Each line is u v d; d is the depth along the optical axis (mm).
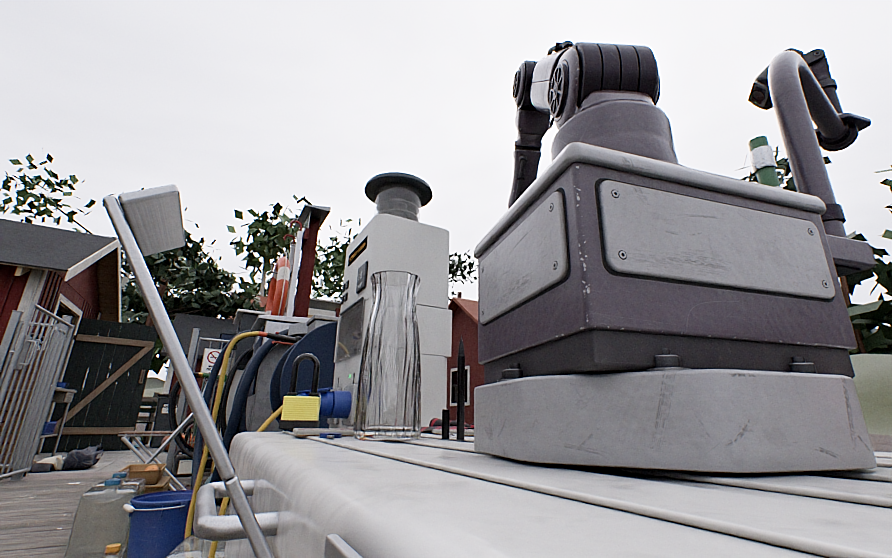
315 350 1468
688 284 237
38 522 2345
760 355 244
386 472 218
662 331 223
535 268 265
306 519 181
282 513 225
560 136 362
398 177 1195
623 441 206
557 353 243
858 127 622
